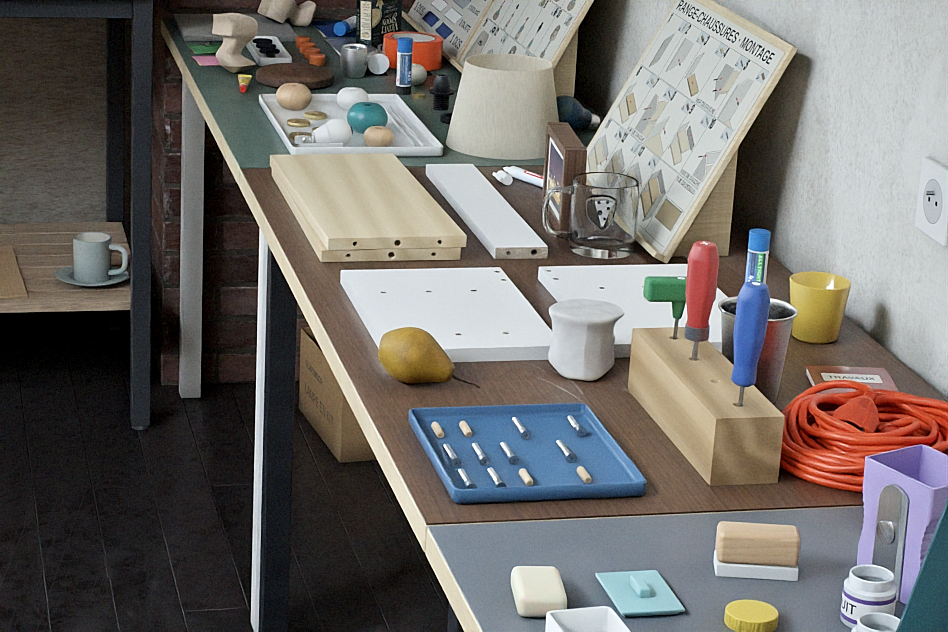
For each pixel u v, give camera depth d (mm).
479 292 2695
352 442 4222
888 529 1948
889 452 1980
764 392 2403
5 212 4832
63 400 4468
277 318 3283
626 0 3641
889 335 2667
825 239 2852
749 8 3096
